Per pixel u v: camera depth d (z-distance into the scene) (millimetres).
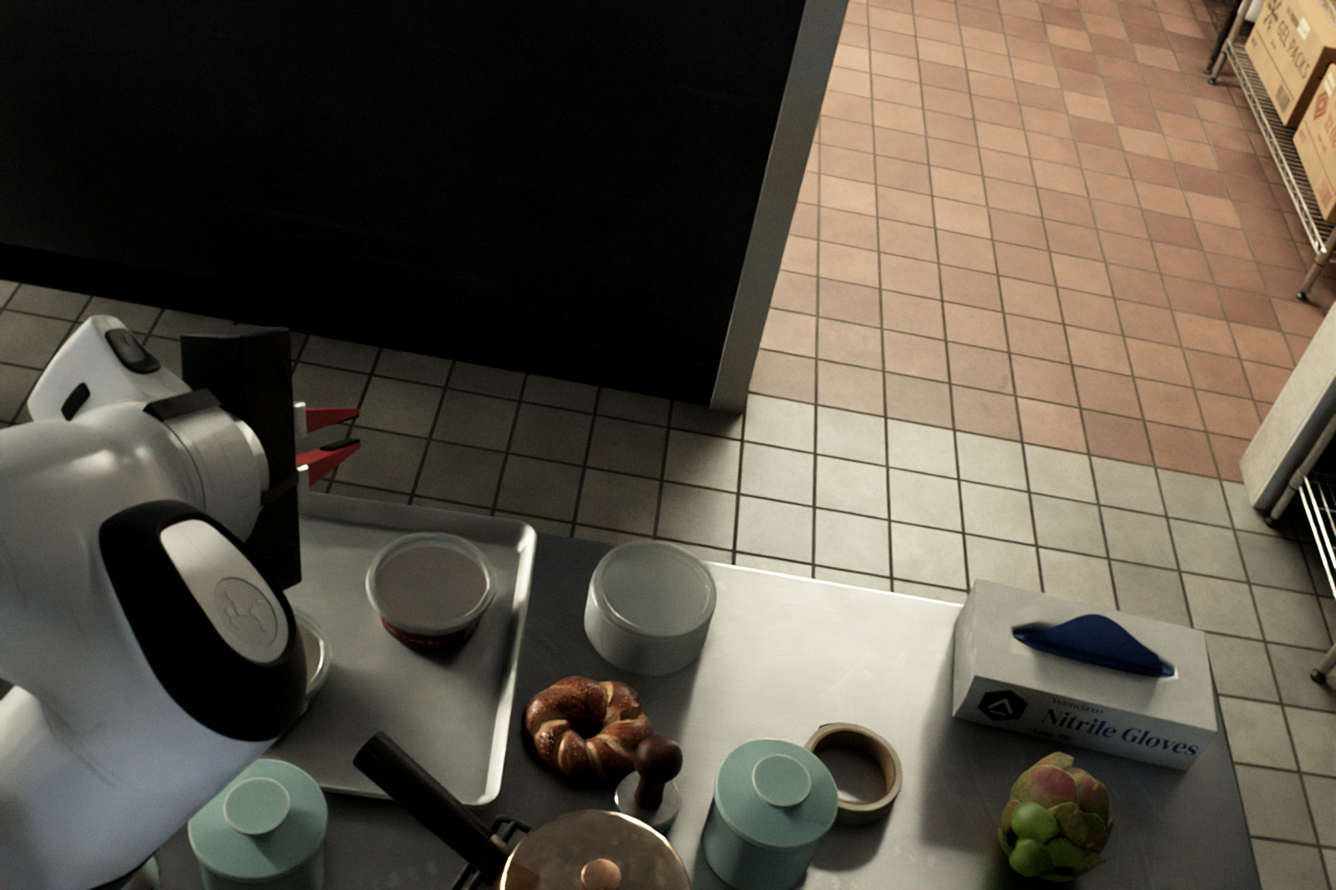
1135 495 2954
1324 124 3755
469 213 2633
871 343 3172
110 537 542
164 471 604
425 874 1116
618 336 2813
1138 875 1230
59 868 565
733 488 2759
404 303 2795
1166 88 4413
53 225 2721
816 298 3258
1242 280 3656
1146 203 3855
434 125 2506
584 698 1227
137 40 2425
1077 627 1309
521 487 2661
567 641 1310
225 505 636
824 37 2320
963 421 3030
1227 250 3753
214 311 2843
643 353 2839
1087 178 3895
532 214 2625
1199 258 3695
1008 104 4130
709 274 2691
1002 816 1202
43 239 2747
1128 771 1312
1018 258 3534
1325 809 2432
